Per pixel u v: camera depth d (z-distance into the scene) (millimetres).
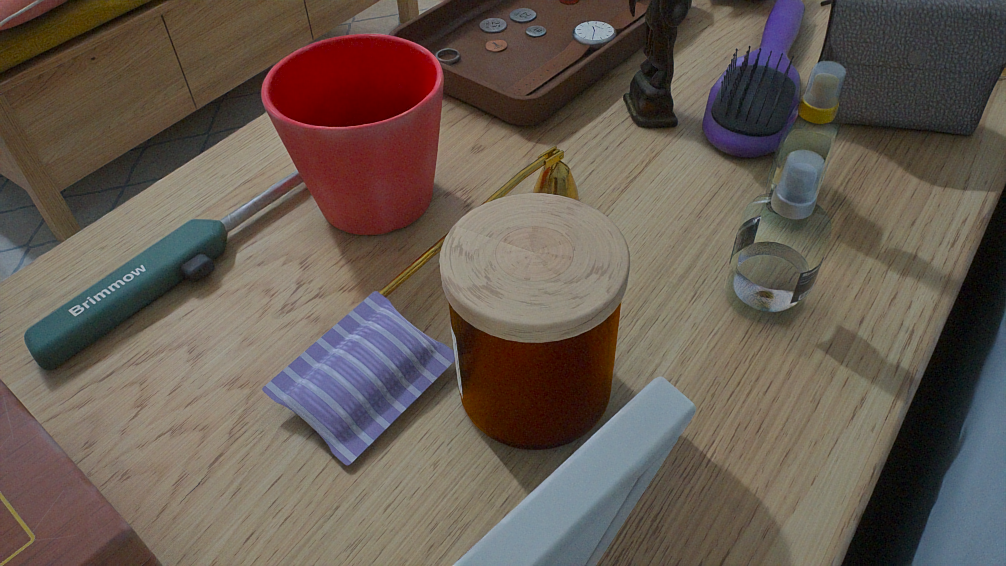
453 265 345
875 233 502
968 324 670
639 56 660
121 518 288
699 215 519
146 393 430
